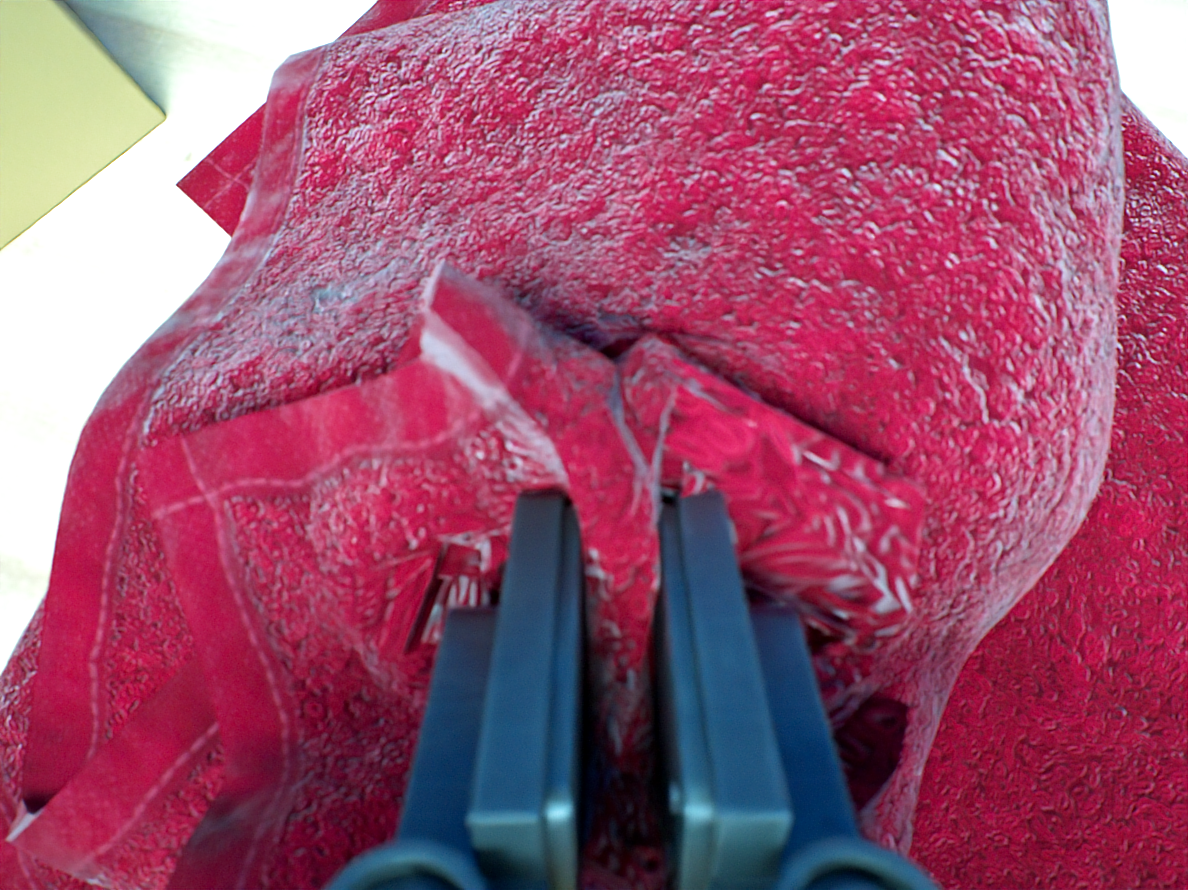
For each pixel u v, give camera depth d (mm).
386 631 97
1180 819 132
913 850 140
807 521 87
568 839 58
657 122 119
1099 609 139
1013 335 104
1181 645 136
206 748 108
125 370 128
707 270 108
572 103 127
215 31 186
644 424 81
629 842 81
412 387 89
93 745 122
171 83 184
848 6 113
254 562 104
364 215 139
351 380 112
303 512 101
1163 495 141
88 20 188
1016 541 109
